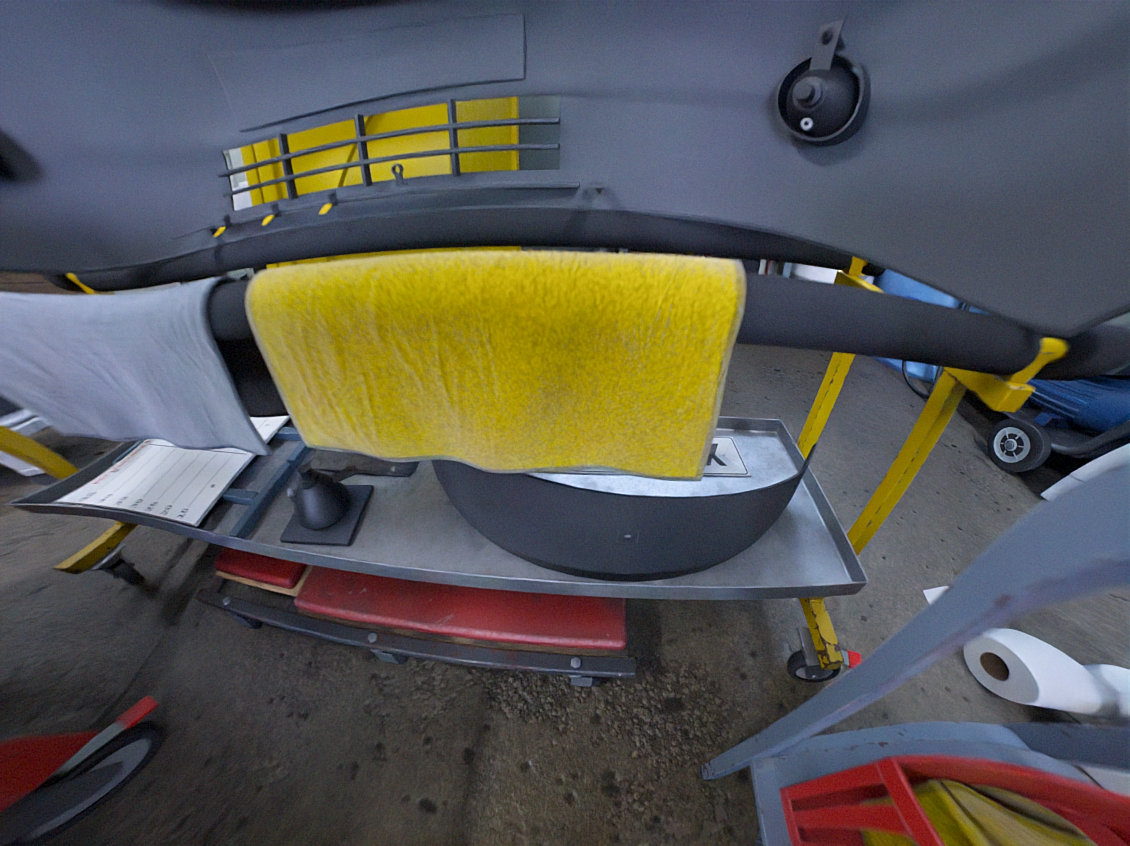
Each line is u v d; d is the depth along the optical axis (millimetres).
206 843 422
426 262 260
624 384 292
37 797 402
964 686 570
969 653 595
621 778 524
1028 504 942
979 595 153
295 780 479
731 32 357
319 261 884
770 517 497
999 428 1083
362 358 288
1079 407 956
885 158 325
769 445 732
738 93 397
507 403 299
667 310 251
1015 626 653
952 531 880
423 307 262
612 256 258
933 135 281
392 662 650
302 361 292
